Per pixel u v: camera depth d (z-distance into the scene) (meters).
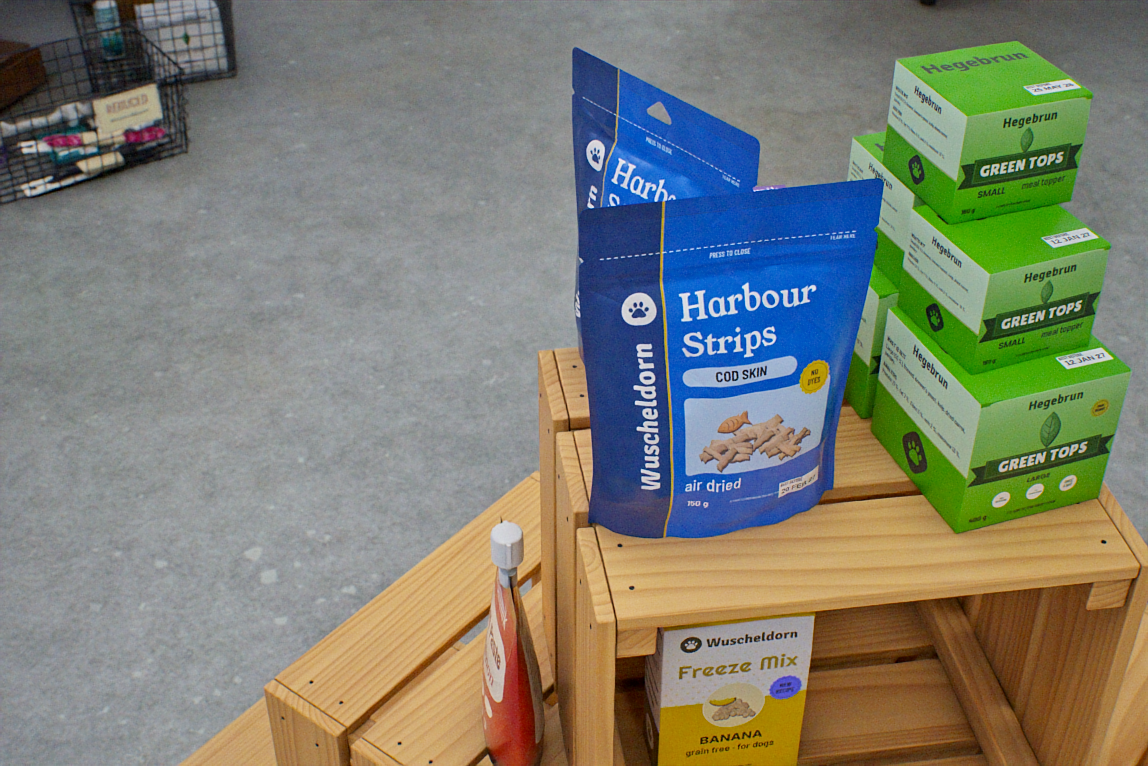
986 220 0.913
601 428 0.908
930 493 0.964
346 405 2.450
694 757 1.107
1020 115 0.879
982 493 0.930
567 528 1.005
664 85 3.431
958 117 0.875
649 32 3.675
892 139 0.952
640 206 0.825
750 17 3.750
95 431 2.396
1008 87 0.896
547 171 3.098
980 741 1.144
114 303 2.697
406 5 3.816
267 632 2.037
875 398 1.012
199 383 2.500
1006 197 0.911
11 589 2.105
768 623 1.036
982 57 0.931
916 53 3.572
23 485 2.288
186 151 3.168
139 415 2.429
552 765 1.149
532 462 2.331
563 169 3.105
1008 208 0.917
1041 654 1.082
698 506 0.924
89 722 1.910
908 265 0.945
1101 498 0.973
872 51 3.582
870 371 1.016
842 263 0.874
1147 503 2.250
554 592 1.141
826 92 3.400
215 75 3.478
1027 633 1.103
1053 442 0.924
